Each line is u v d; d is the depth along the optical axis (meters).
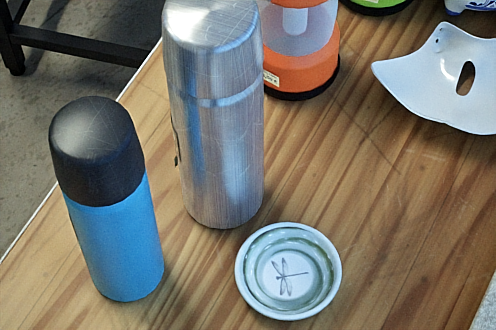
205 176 0.863
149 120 1.013
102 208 0.763
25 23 2.056
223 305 0.909
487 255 0.932
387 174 0.978
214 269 0.927
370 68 1.044
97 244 0.811
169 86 0.786
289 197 0.966
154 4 2.078
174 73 0.755
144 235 0.824
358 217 0.954
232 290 0.916
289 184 0.973
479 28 1.070
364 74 1.040
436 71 1.037
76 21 2.057
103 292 0.902
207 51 0.717
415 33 1.068
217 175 0.858
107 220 0.774
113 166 0.718
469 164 0.983
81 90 1.967
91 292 0.917
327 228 0.948
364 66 1.046
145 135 1.004
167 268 0.928
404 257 0.932
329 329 0.896
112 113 0.729
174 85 0.778
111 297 0.902
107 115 0.728
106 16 2.063
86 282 0.922
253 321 0.900
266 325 0.898
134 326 0.899
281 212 0.957
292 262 0.921
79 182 0.728
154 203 0.964
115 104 0.734
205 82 0.745
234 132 0.807
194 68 0.734
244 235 0.945
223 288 0.917
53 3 2.083
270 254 0.924
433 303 0.908
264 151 0.993
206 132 0.803
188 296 0.914
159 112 1.018
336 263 0.904
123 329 0.898
